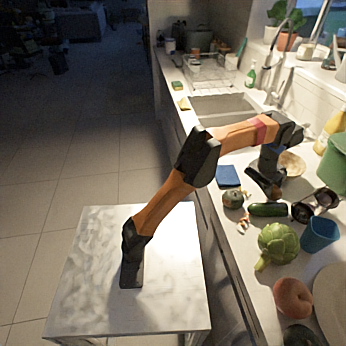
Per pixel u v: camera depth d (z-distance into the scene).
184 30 2.030
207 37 1.838
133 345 1.137
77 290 0.592
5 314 1.248
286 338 0.415
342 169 0.675
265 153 0.595
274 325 0.458
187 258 0.655
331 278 0.510
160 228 0.734
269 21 1.459
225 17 1.783
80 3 8.266
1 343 1.149
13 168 2.197
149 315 0.547
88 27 5.914
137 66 4.578
